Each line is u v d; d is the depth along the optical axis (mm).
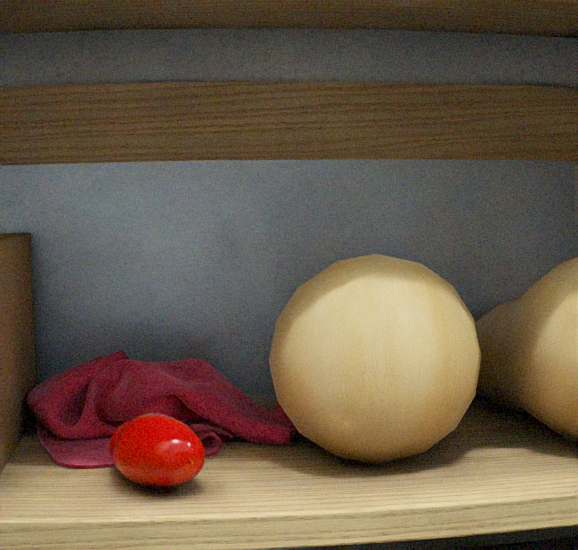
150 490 530
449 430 570
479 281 811
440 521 503
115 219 768
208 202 776
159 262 775
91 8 654
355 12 698
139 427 525
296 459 595
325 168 786
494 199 806
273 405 749
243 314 787
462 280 809
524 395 609
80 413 666
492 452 601
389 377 532
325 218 789
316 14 706
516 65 800
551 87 801
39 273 763
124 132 759
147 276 775
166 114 763
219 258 781
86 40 753
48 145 752
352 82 779
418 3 662
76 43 753
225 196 777
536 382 587
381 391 535
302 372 547
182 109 764
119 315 774
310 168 784
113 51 757
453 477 550
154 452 508
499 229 809
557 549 814
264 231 784
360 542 498
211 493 526
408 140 789
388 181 793
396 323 537
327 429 550
